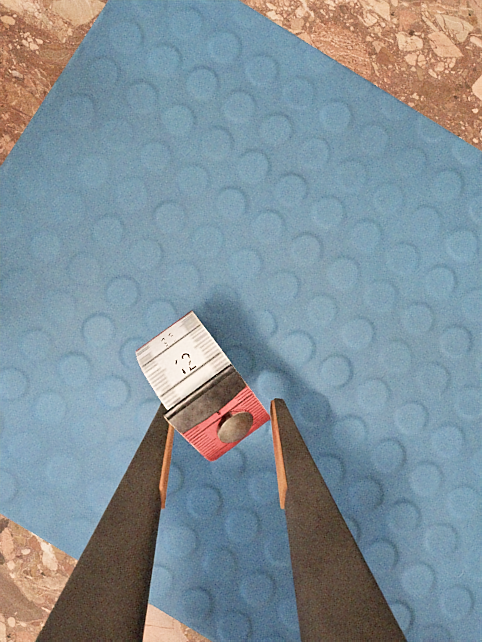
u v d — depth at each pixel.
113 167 0.266
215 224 0.267
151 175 0.267
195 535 0.261
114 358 0.263
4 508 0.259
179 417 0.136
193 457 0.263
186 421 0.138
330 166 0.270
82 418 0.261
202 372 0.149
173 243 0.266
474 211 0.272
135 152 0.267
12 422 0.260
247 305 0.266
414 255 0.270
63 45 0.271
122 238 0.265
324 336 0.267
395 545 0.265
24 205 0.264
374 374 0.267
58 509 0.260
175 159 0.267
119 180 0.266
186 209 0.267
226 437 0.146
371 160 0.271
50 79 0.271
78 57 0.267
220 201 0.267
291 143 0.270
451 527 0.266
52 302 0.263
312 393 0.266
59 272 0.263
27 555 0.262
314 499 0.134
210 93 0.269
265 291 0.267
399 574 0.264
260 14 0.271
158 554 0.261
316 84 0.271
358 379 0.267
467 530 0.266
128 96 0.268
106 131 0.267
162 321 0.264
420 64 0.278
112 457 0.261
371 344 0.268
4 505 0.259
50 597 0.262
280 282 0.267
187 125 0.268
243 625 0.261
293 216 0.269
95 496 0.260
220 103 0.269
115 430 0.262
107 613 0.103
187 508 0.262
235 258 0.267
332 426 0.266
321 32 0.277
